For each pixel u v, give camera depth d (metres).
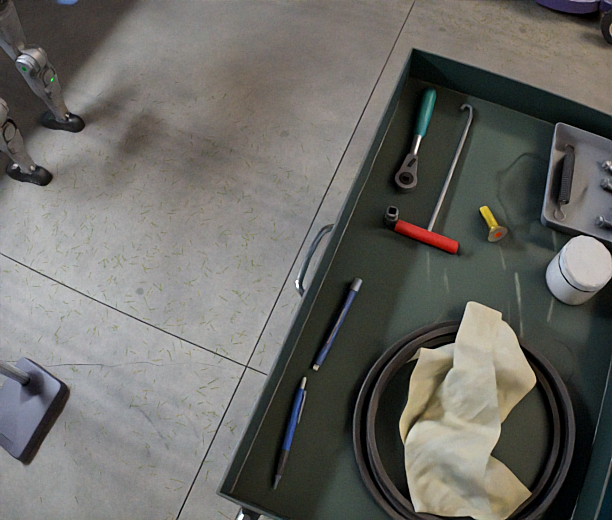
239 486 0.613
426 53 0.832
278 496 0.607
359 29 2.058
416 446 0.605
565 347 0.678
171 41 2.056
